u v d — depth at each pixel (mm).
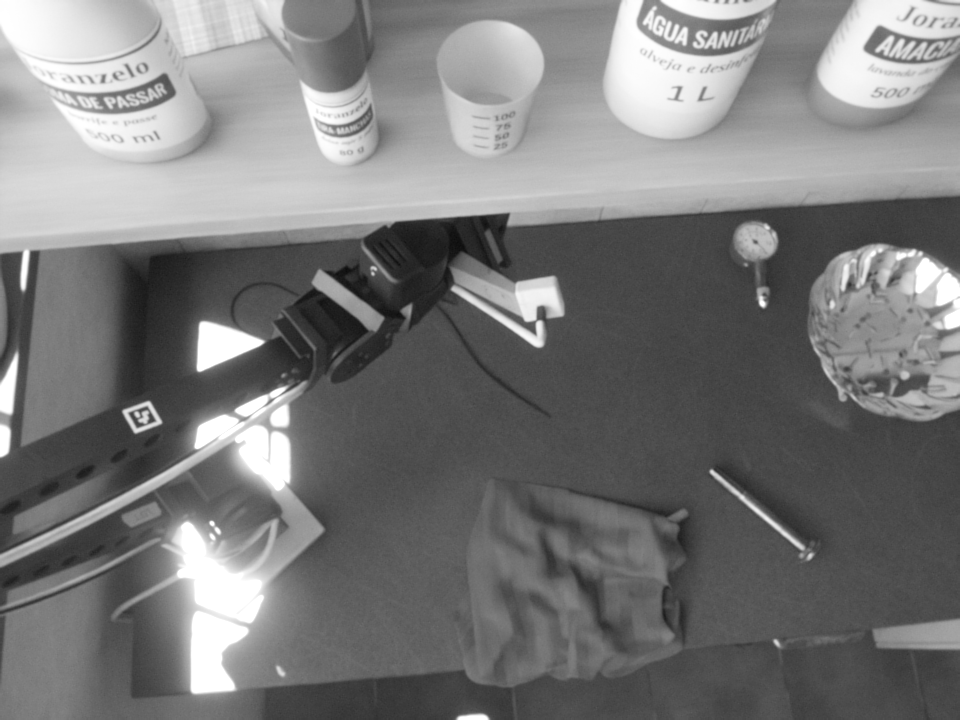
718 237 1154
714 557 1006
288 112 522
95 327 1035
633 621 973
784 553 1008
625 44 462
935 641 1514
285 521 1002
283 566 985
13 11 398
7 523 756
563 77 532
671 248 1148
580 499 1019
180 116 476
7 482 542
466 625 971
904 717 1724
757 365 1090
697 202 1144
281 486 1016
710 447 1053
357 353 725
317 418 1063
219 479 824
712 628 978
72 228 493
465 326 1107
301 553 1002
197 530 907
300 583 993
